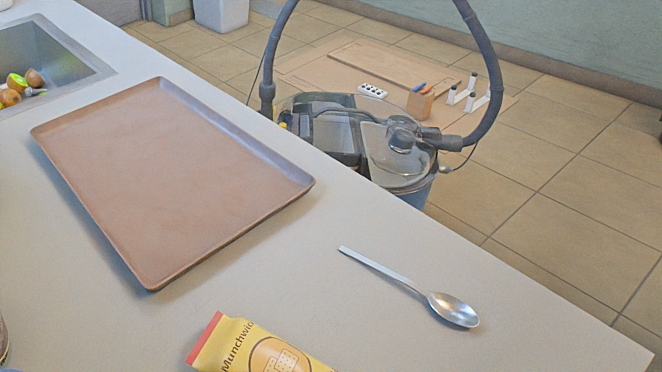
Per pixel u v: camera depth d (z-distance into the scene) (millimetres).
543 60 2313
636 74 2042
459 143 1462
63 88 896
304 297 481
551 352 414
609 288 1359
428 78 2349
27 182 676
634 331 1252
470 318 442
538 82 2265
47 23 1188
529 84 2261
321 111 1551
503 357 414
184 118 768
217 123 738
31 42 1244
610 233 1515
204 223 573
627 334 1248
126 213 600
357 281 491
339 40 2829
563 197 1657
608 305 1318
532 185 1718
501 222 1592
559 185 1705
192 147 701
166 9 3185
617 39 2057
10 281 533
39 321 488
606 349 412
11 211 629
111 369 438
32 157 725
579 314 440
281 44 2867
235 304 482
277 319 464
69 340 467
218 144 701
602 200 1630
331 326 453
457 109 2140
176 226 573
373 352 429
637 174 1714
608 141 1874
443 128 2035
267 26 3108
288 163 628
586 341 419
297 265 514
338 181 617
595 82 2167
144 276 515
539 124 2002
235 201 599
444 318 449
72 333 473
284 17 1406
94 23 1162
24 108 847
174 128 747
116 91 871
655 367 1175
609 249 1466
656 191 1640
